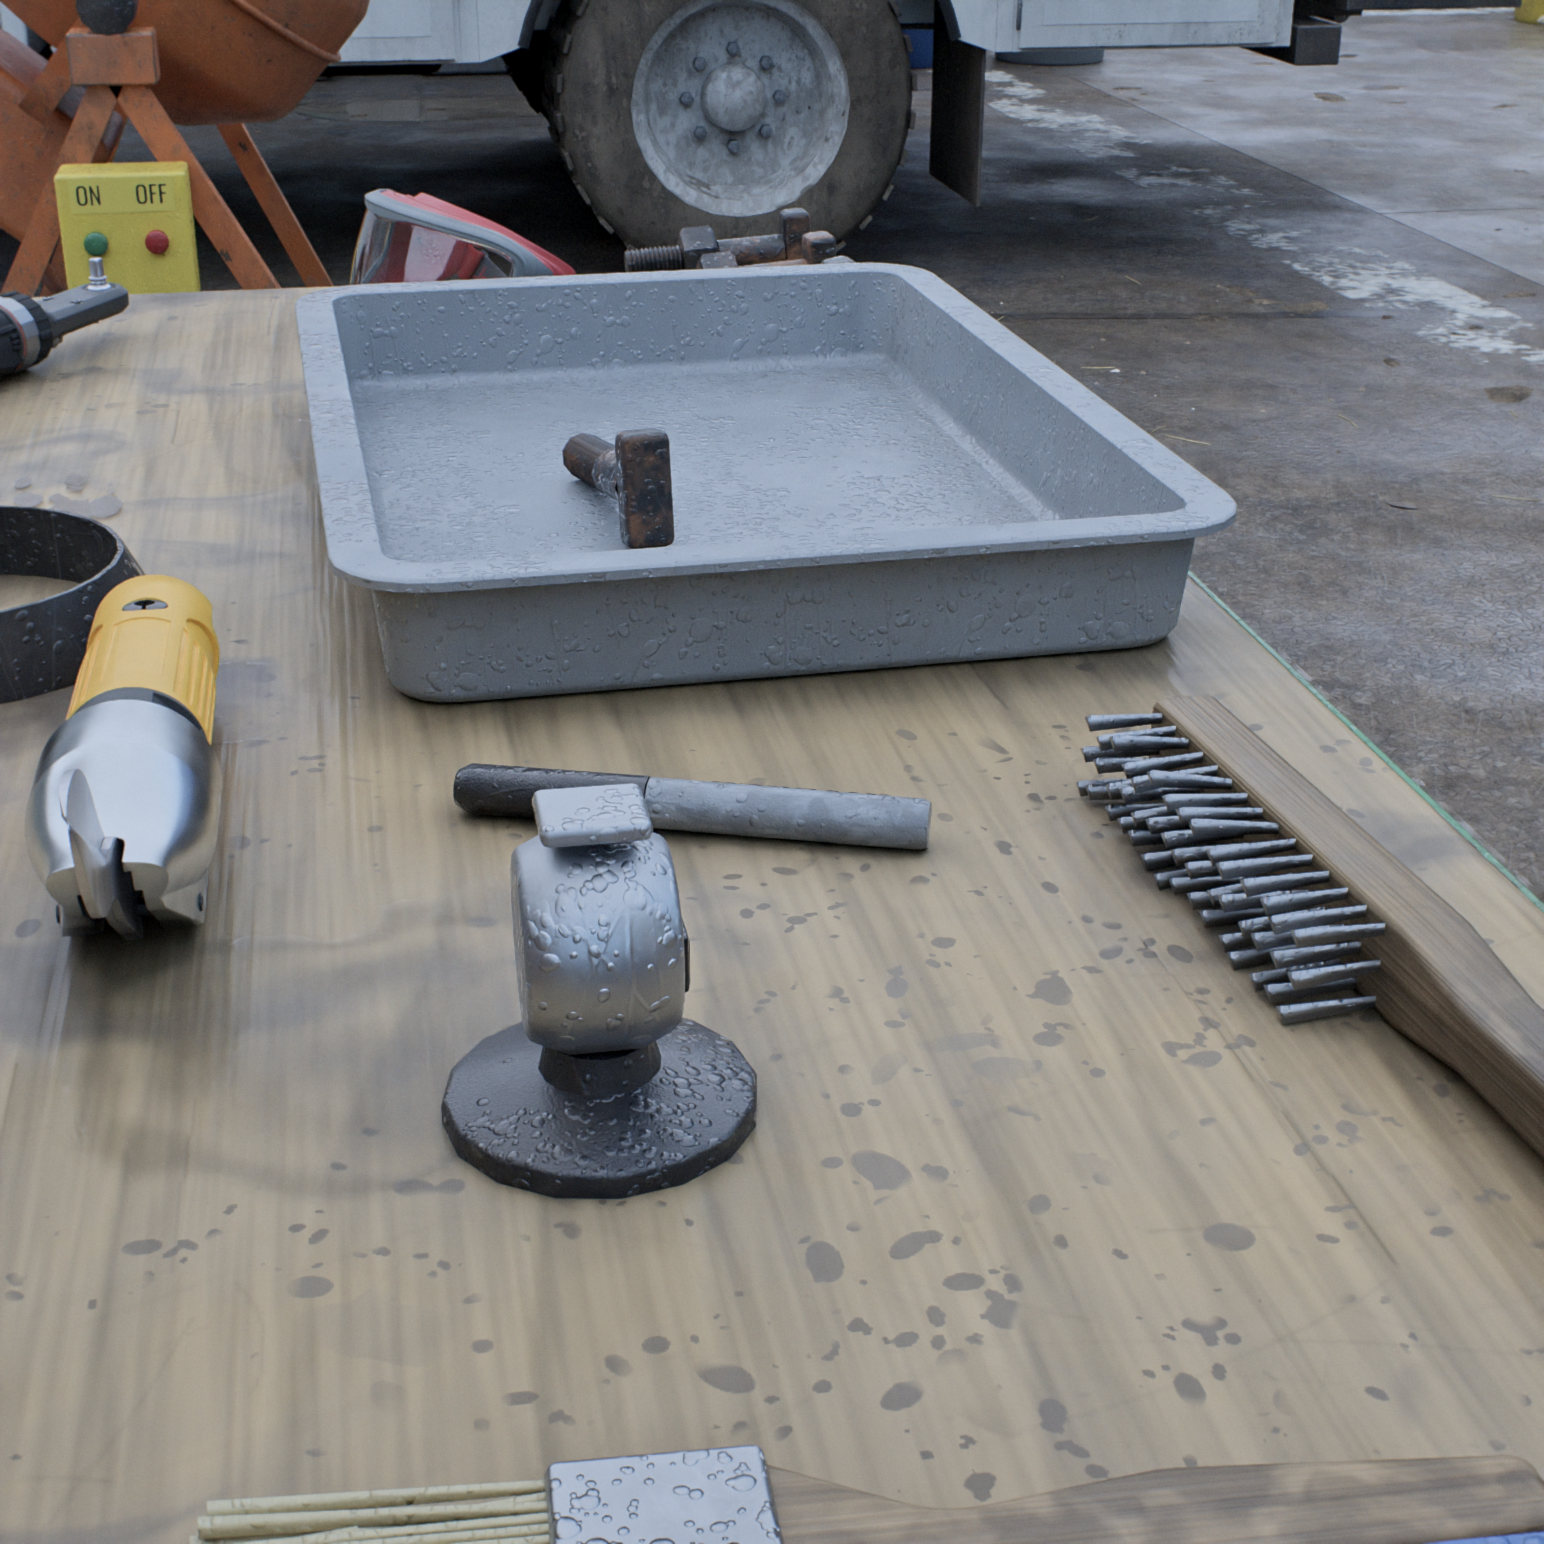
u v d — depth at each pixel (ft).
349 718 2.362
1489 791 8.908
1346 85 27.345
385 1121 1.672
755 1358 1.428
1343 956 1.856
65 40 9.017
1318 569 11.299
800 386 3.522
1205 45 17.039
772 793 2.084
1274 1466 1.281
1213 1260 1.522
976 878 2.033
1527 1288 1.495
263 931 1.939
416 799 2.181
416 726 2.343
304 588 2.724
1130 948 1.916
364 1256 1.523
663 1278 1.502
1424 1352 1.435
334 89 26.778
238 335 3.882
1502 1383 1.408
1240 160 22.395
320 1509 1.241
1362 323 16.104
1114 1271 1.511
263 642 2.560
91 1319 1.462
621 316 3.550
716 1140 1.616
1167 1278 1.504
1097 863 2.061
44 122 9.244
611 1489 1.244
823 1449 1.352
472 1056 1.713
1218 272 17.645
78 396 3.518
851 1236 1.545
